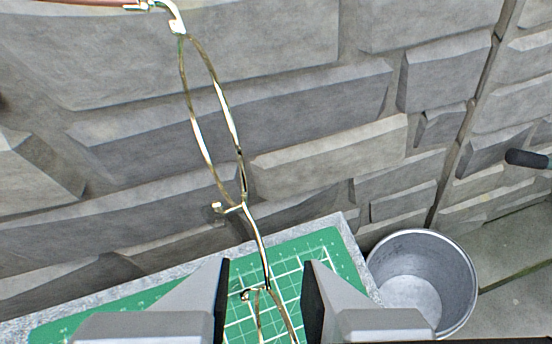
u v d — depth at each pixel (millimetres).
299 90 598
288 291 395
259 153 698
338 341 89
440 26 610
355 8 546
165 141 569
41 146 523
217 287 111
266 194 774
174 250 795
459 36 670
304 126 660
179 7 435
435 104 750
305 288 131
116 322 75
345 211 1000
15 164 514
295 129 657
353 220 1019
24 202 563
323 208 934
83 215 628
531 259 1429
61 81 456
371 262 1102
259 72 538
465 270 1132
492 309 1335
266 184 745
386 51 630
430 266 1263
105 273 782
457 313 1120
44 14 408
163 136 560
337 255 416
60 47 430
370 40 576
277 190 767
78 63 446
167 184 656
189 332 76
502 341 86
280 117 625
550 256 1444
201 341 75
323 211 947
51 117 502
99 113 519
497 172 1106
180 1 437
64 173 559
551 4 647
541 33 711
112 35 433
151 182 649
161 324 77
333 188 882
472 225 1375
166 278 387
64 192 572
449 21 610
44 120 502
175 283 384
